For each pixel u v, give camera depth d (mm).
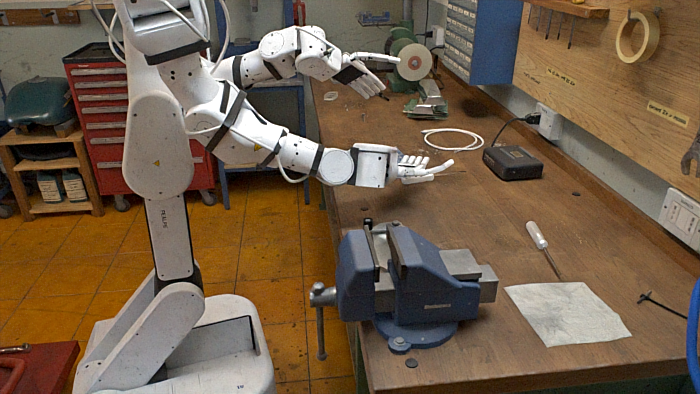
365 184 1086
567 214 1209
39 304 2321
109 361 1352
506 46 1646
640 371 802
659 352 807
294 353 2028
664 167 1027
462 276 810
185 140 1131
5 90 3066
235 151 1027
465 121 1823
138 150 1103
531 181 1373
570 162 1395
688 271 993
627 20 1047
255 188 3371
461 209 1238
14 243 2794
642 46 1008
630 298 928
